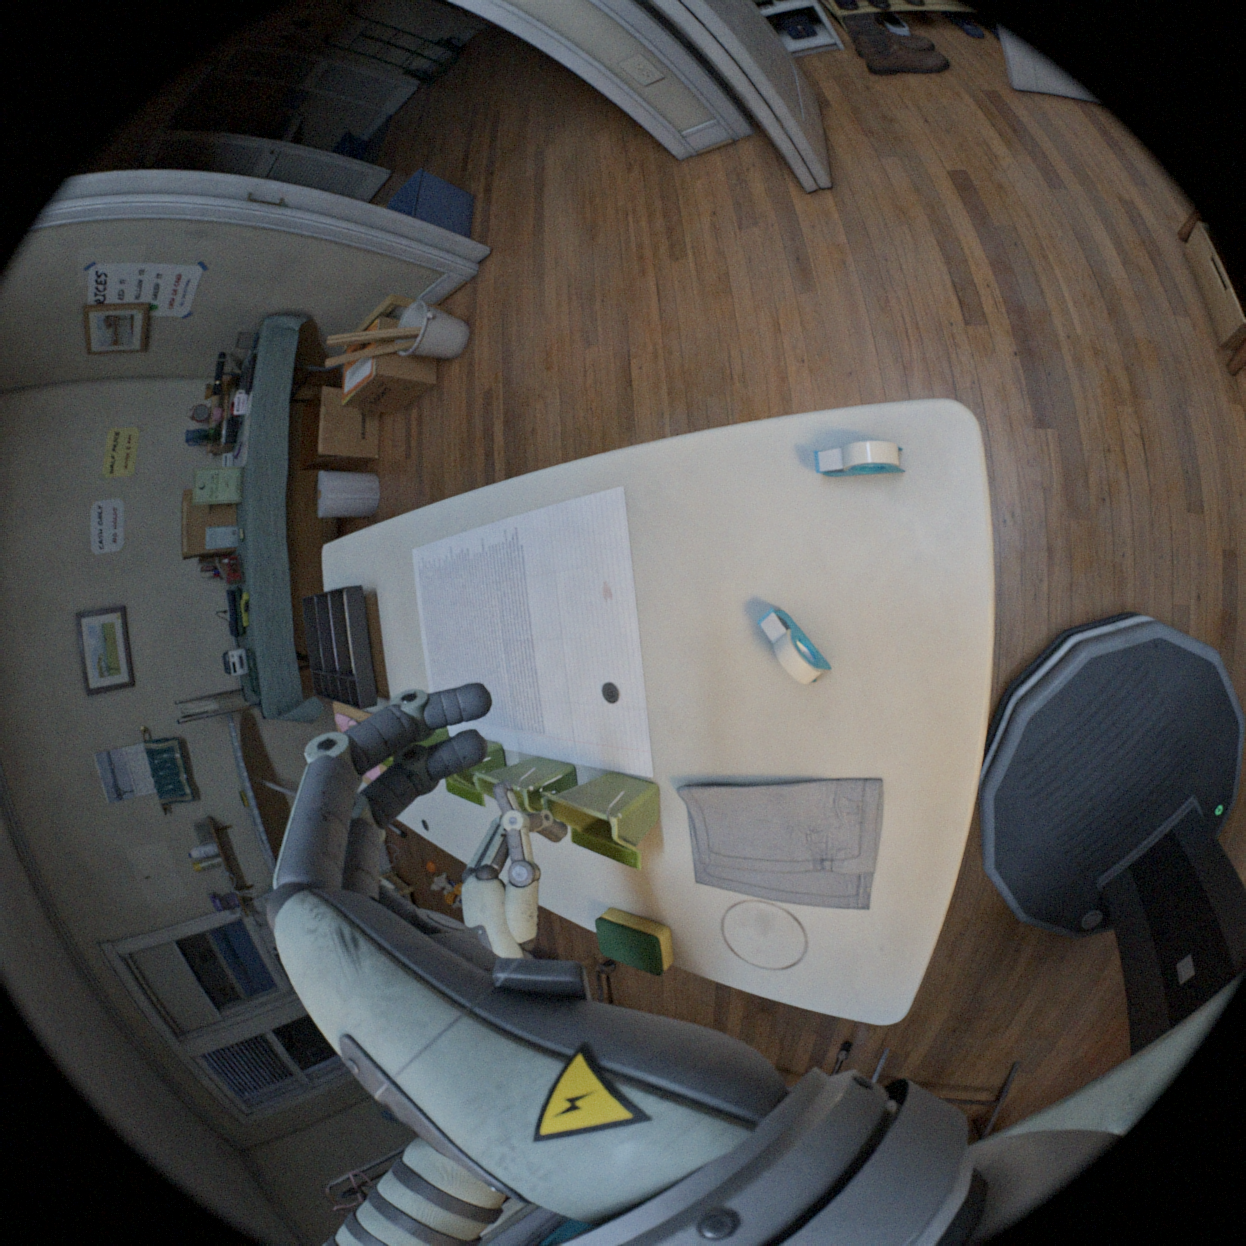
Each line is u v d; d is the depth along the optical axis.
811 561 0.369
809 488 0.361
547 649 0.561
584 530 0.505
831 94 0.693
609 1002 1.736
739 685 0.422
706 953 0.479
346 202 1.041
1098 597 0.665
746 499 0.395
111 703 1.520
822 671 0.353
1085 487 0.651
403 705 0.160
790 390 1.030
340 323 1.804
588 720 0.536
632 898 0.536
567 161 1.291
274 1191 0.923
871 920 0.360
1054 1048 0.618
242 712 2.183
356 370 1.750
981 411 0.771
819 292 0.929
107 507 1.458
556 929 1.857
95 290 0.683
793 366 1.013
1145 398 0.498
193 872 1.798
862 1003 0.364
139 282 0.833
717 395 1.145
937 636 0.314
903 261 0.783
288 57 0.979
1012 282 0.635
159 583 1.768
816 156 0.703
